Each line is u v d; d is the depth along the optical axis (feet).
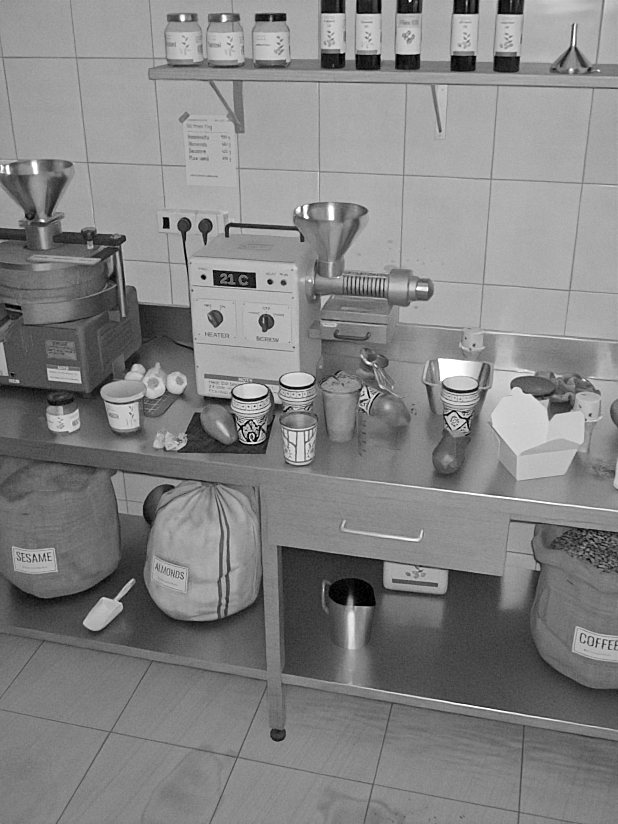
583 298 6.996
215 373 6.739
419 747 7.180
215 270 6.368
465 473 5.877
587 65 5.664
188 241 7.626
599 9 6.116
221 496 7.200
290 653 7.133
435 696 6.693
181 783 6.885
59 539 7.428
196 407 6.799
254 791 6.811
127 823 6.561
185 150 7.281
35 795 6.790
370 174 7.004
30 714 7.540
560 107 6.447
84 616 7.564
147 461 6.182
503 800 6.708
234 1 6.693
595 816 6.564
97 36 7.064
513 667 6.958
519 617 7.491
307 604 7.680
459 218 6.972
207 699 7.680
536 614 6.935
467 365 6.838
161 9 6.851
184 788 6.842
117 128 7.350
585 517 5.529
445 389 6.193
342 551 6.198
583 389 6.856
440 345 7.390
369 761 7.059
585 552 6.783
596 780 6.857
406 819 6.568
